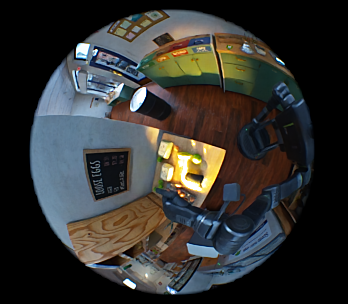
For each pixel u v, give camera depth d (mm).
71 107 1668
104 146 387
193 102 1372
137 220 506
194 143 624
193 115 1398
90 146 307
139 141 610
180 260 1740
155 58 660
